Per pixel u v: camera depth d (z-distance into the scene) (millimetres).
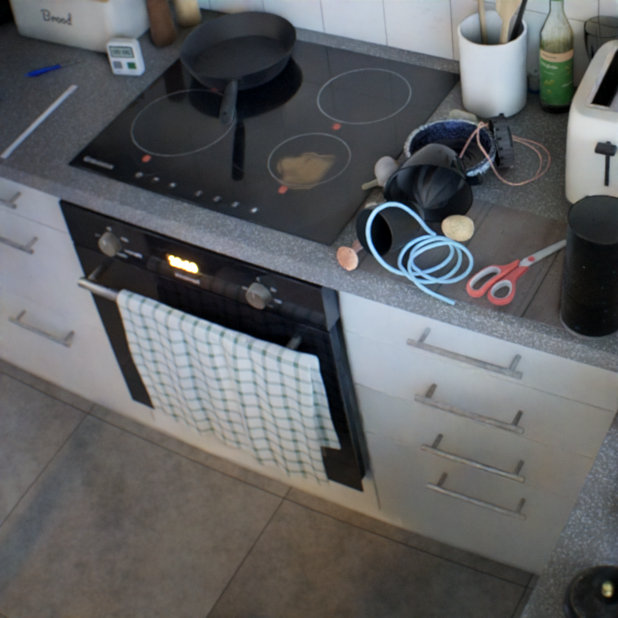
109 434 2644
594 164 1831
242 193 1943
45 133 2097
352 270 1804
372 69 2231
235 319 1999
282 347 1921
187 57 2227
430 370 1931
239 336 1935
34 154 2046
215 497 2512
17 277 2358
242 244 1853
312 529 2452
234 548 2404
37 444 2607
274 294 1900
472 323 1743
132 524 2439
